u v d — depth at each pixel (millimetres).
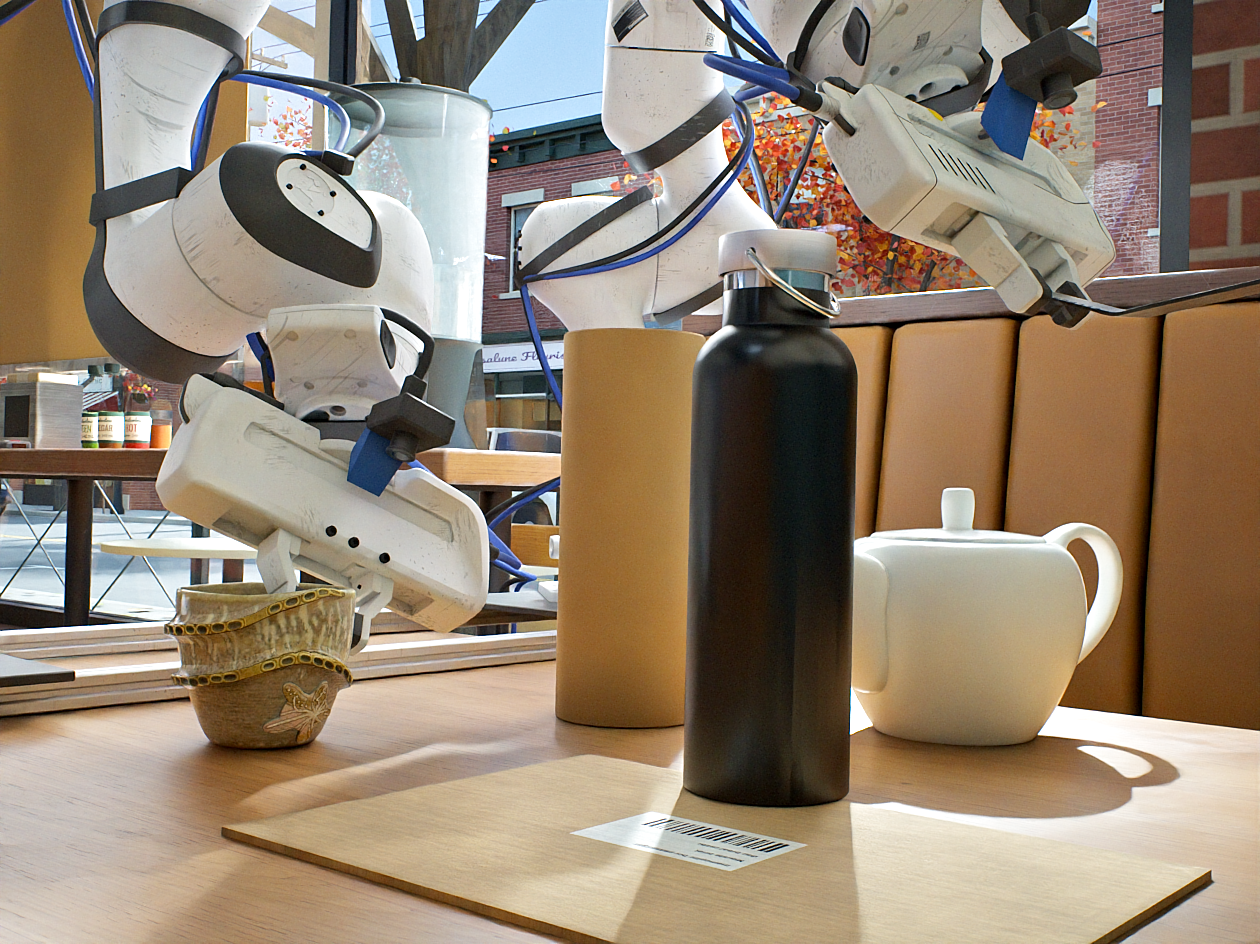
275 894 455
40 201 2859
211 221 806
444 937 416
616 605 785
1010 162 751
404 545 805
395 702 859
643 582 785
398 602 821
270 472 759
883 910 442
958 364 1431
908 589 743
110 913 431
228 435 751
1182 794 643
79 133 2767
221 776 634
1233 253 1419
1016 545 750
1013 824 576
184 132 946
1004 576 734
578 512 797
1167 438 1283
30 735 722
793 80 758
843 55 730
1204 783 670
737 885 466
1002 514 1388
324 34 2443
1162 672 1257
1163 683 1256
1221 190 1428
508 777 630
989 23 813
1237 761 728
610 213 1298
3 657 824
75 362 2741
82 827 536
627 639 784
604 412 789
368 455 786
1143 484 1297
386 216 906
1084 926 430
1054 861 506
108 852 501
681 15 1235
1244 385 1248
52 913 430
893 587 749
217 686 684
